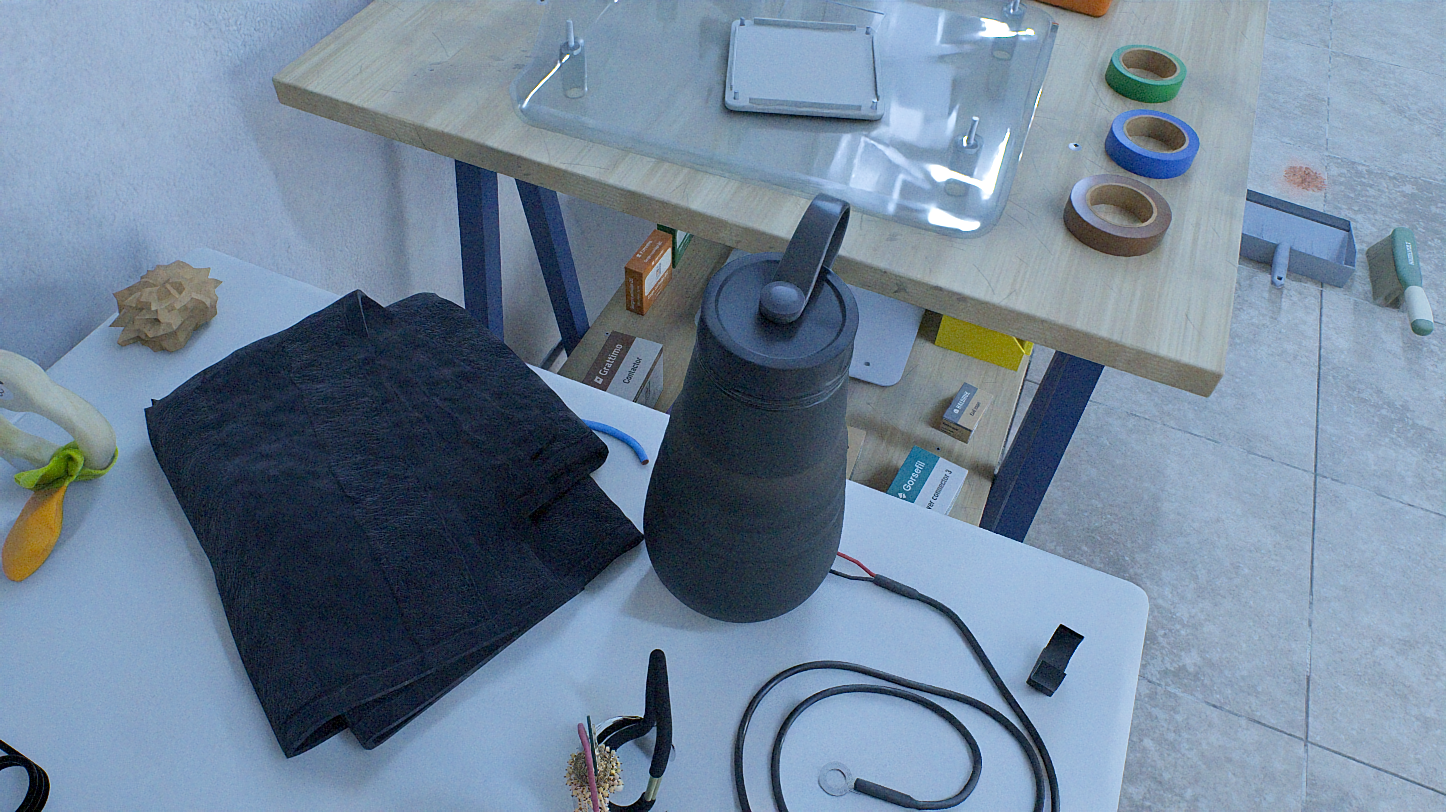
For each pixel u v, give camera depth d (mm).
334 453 498
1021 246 584
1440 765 1219
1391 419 1584
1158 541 1412
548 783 430
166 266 593
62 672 451
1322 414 1583
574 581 481
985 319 563
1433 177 2015
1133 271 575
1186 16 772
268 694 436
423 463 497
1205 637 1317
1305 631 1330
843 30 713
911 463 997
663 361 1130
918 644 481
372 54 682
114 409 549
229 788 422
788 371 336
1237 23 768
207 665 457
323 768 430
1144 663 1288
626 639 476
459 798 424
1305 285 1782
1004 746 451
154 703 444
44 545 475
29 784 406
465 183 840
